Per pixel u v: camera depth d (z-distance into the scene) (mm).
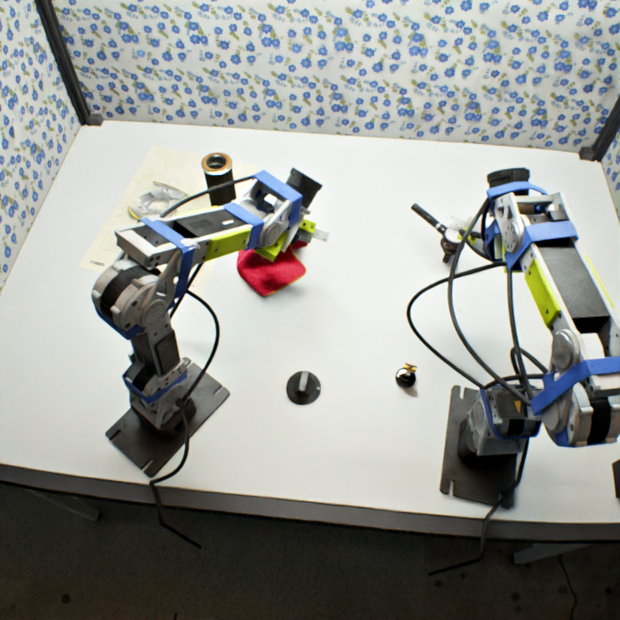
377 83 1248
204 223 717
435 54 1167
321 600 1541
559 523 879
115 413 979
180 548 1618
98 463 929
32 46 1120
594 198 1272
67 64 1243
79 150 1363
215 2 1109
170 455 927
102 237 1205
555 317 596
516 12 1051
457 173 1315
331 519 882
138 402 900
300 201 818
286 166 1331
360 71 1225
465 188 1288
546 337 1065
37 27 1123
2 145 1072
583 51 1102
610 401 568
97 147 1369
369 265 1163
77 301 1112
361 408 983
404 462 930
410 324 810
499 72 1186
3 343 1058
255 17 1133
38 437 953
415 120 1329
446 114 1304
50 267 1160
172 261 638
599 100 1207
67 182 1301
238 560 1601
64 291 1126
